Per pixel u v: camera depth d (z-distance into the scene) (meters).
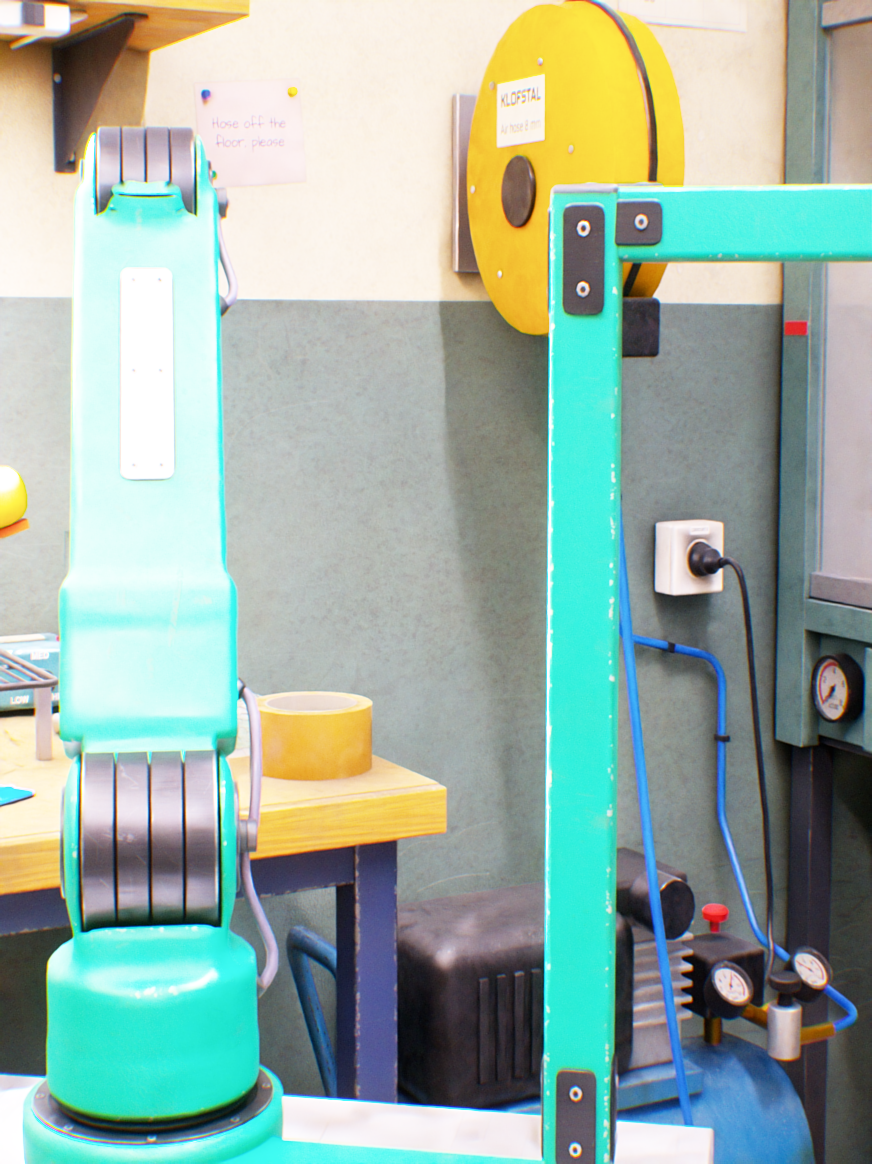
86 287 1.085
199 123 2.140
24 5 1.756
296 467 2.232
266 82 2.174
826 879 2.592
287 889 1.550
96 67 1.961
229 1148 0.968
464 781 2.376
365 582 2.287
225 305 1.120
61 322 2.084
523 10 2.325
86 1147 0.955
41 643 1.866
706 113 2.465
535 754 2.422
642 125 1.992
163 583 1.014
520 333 2.361
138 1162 0.951
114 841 0.961
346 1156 0.973
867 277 2.572
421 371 2.300
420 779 1.598
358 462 2.270
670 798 2.529
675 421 2.482
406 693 2.326
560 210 0.892
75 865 0.963
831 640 2.515
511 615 2.388
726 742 2.565
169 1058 0.962
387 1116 1.276
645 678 2.493
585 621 0.907
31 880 1.411
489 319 2.338
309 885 1.559
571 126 2.013
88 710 0.990
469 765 2.377
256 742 1.020
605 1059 0.925
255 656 2.227
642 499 2.468
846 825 2.678
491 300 2.337
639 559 2.473
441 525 2.330
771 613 2.583
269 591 2.229
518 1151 1.222
